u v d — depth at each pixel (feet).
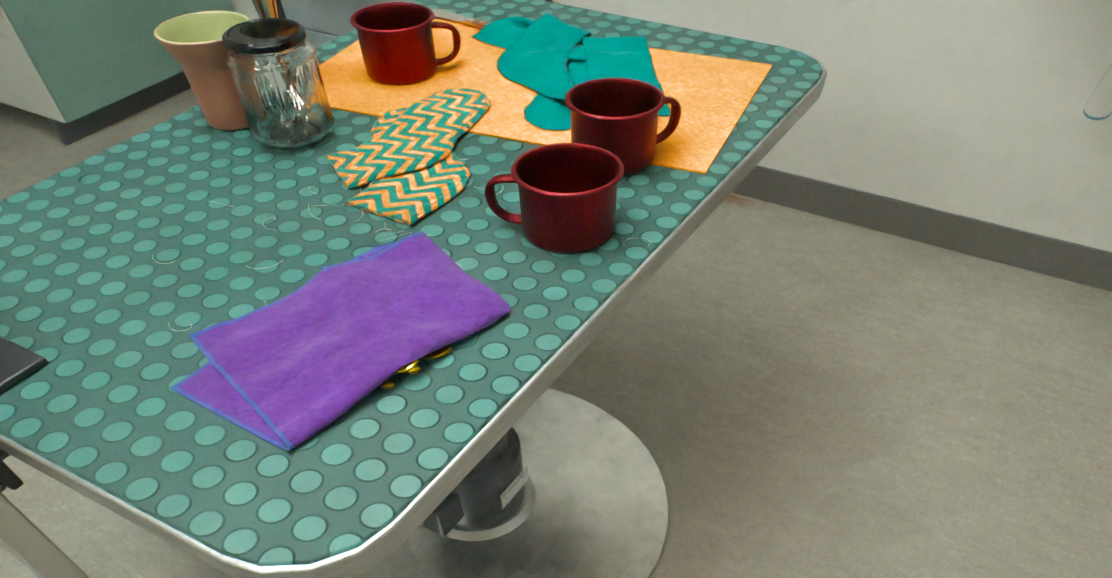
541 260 2.434
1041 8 4.989
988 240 6.199
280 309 2.254
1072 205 5.734
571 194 2.258
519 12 3.813
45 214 2.634
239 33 2.663
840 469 4.858
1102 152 5.398
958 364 5.489
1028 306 5.914
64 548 4.508
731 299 6.000
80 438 1.945
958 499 4.694
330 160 2.827
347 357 2.045
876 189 6.370
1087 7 4.873
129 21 7.480
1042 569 4.362
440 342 2.101
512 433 4.264
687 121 3.026
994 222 6.098
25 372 2.082
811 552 4.449
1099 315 5.836
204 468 1.877
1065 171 5.596
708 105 3.115
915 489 4.747
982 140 5.717
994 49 5.274
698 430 5.088
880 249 6.425
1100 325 5.759
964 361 5.510
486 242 2.502
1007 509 4.641
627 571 4.321
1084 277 6.041
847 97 5.964
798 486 4.770
